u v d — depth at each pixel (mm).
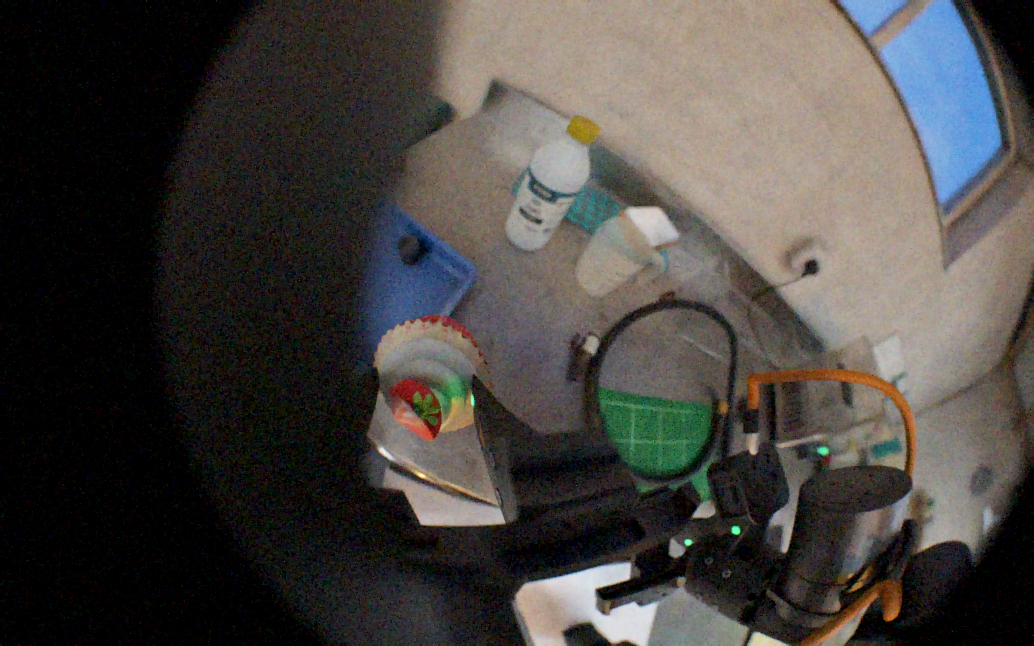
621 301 437
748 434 127
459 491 229
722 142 450
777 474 115
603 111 466
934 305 467
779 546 874
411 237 261
